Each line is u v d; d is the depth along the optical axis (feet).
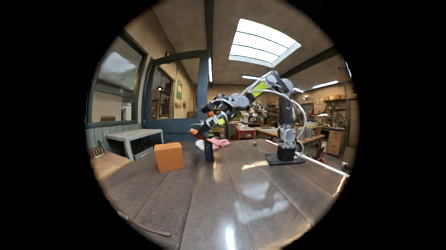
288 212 0.299
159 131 2.584
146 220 0.188
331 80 4.740
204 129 1.071
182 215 0.362
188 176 0.902
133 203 0.261
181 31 3.146
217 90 13.926
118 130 1.571
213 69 9.045
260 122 13.108
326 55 2.048
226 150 1.867
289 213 0.285
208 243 0.166
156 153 0.844
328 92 6.583
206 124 1.060
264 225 0.266
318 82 7.016
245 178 0.880
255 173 0.957
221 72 9.849
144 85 2.821
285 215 0.284
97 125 0.672
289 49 4.386
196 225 0.299
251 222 0.318
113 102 2.590
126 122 1.972
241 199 0.568
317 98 9.258
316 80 6.801
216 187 0.747
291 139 1.049
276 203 0.435
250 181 0.813
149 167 0.904
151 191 0.504
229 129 12.500
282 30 2.535
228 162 1.315
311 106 11.153
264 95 14.808
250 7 1.549
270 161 1.155
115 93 6.083
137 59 4.055
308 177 0.579
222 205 0.511
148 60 2.605
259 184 0.738
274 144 2.058
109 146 1.062
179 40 3.939
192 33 3.552
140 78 2.446
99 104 1.429
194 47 5.065
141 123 2.907
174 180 0.779
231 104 1.257
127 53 2.685
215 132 14.265
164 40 3.179
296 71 6.274
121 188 0.316
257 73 9.537
